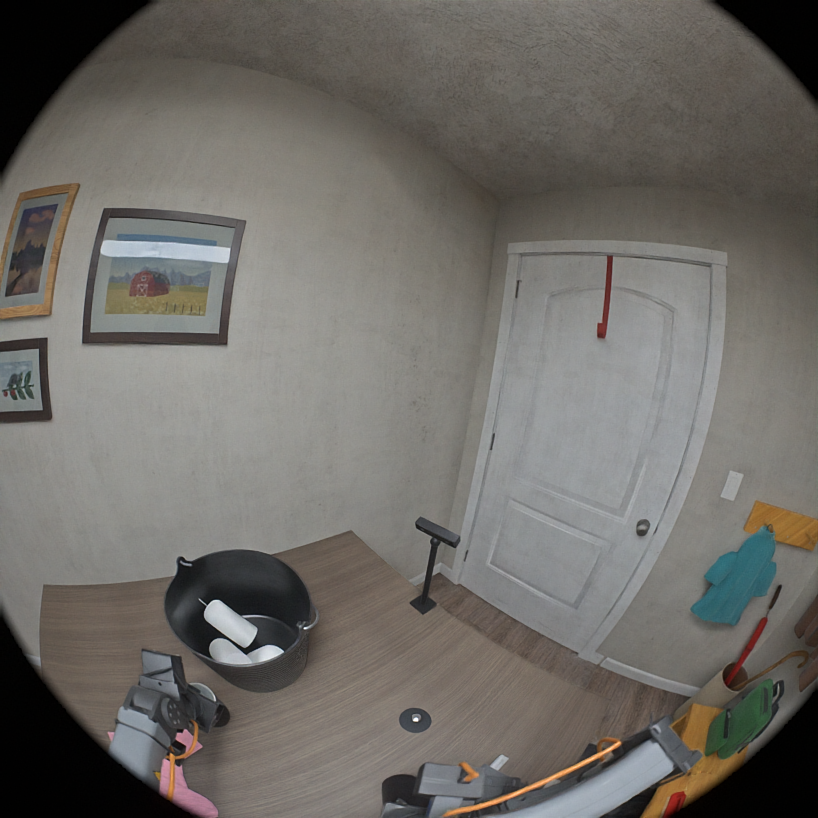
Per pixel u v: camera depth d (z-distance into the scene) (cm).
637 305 99.4
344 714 35.1
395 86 61.8
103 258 36.0
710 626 62.1
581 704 37.4
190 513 68.6
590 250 109.3
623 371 105.9
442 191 113.0
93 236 31.8
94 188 25.6
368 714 36.4
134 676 17.5
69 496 35.1
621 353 106.1
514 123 75.4
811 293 38.6
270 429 86.5
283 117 58.2
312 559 85.6
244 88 43.8
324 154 73.4
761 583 45.1
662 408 94.3
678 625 74.6
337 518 113.1
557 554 125.4
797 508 44.2
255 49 32.1
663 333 92.8
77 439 38.7
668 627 78.0
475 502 159.2
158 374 57.4
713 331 76.0
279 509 93.2
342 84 59.1
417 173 101.3
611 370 109.6
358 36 36.9
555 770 19.7
